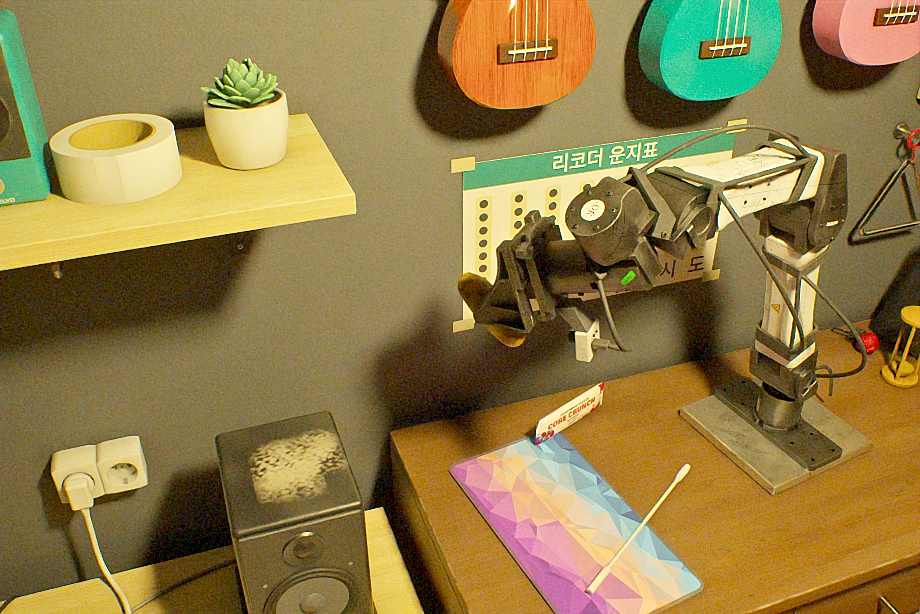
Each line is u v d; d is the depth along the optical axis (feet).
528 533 3.625
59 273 2.976
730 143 4.059
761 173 2.830
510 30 3.088
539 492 3.830
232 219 2.567
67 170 2.565
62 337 3.424
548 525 3.663
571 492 3.828
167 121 2.767
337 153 3.422
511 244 2.834
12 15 2.551
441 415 4.335
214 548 4.280
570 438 4.152
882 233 4.760
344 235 3.623
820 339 4.851
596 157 3.843
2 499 3.715
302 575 3.202
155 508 4.026
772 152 3.092
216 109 2.694
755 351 3.856
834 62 4.029
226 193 2.667
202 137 3.072
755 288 4.636
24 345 3.386
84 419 3.651
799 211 3.267
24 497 3.749
